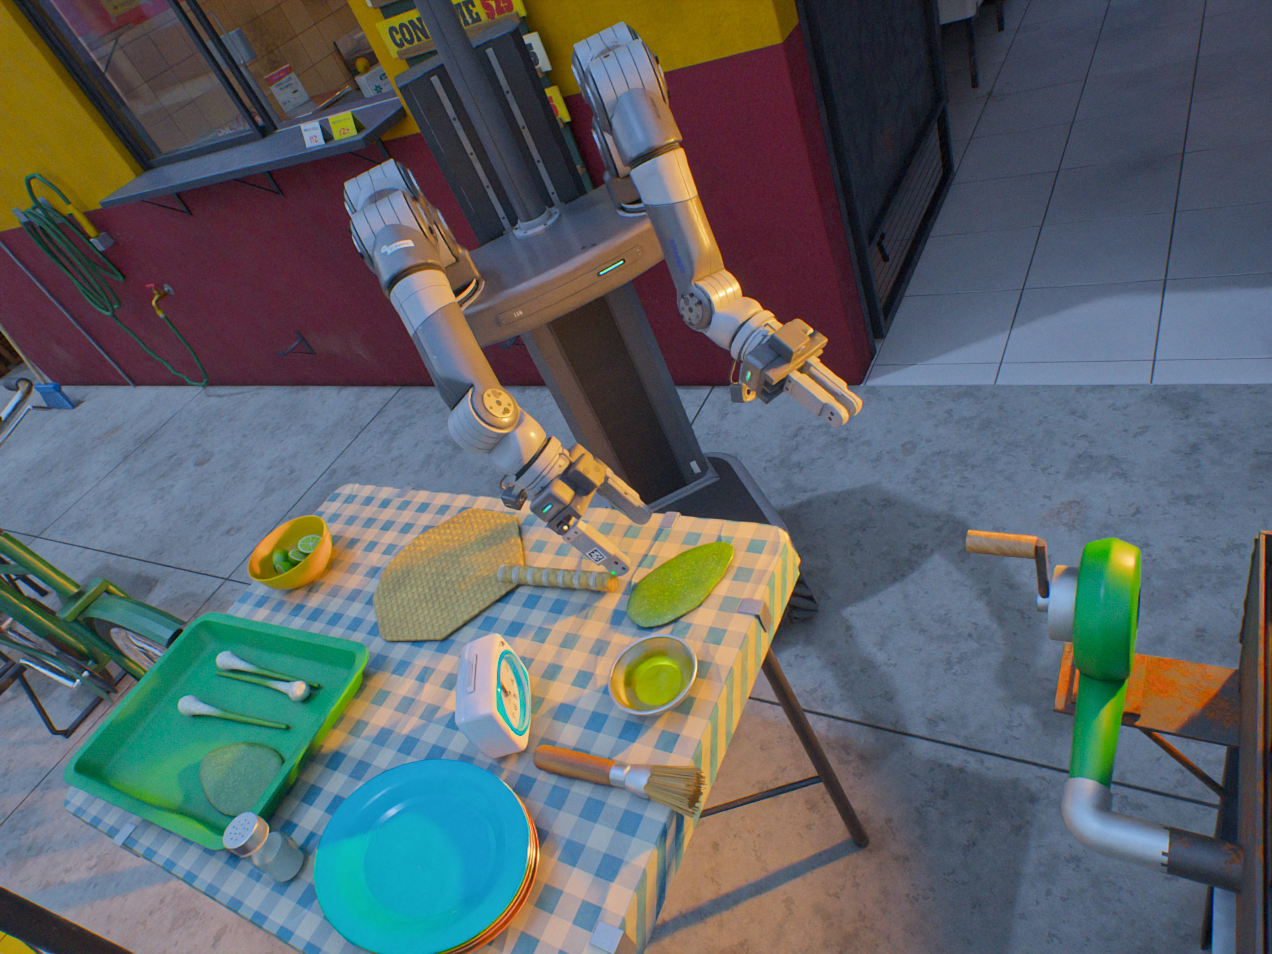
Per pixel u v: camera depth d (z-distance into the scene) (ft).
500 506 4.171
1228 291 7.013
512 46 4.428
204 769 3.536
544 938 2.515
